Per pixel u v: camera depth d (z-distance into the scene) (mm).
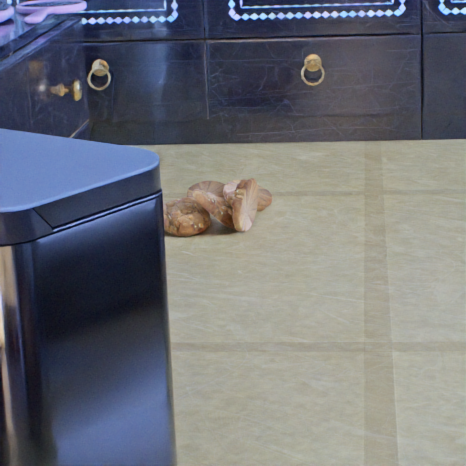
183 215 2616
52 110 2048
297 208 2780
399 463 1641
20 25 2037
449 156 3170
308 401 1831
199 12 3268
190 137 3396
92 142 1388
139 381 1310
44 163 1301
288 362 1970
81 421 1250
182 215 2616
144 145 3412
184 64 3306
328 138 3365
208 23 3273
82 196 1212
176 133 3397
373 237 2561
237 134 3383
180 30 3284
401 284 2289
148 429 1331
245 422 1773
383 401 1822
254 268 2405
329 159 3188
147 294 1302
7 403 1199
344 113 3303
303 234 2598
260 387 1884
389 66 3262
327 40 3258
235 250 2514
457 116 3320
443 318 2122
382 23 3235
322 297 2240
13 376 1191
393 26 3234
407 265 2388
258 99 3313
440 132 3335
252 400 1842
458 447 1677
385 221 2662
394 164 3115
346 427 1746
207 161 3216
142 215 1280
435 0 3209
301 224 2665
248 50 3282
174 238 2605
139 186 1272
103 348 1261
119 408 1291
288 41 3267
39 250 1176
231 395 1861
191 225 2601
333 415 1784
